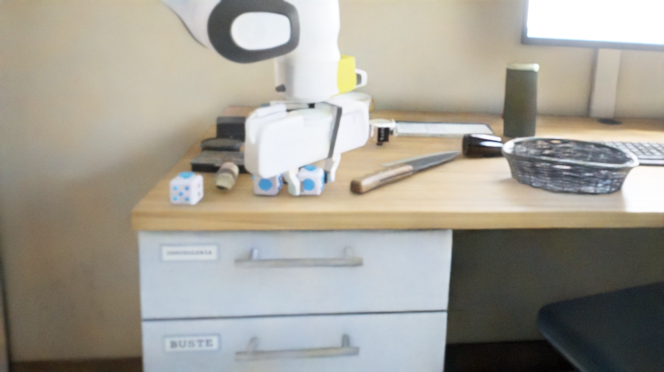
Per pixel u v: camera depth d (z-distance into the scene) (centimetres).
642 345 110.3
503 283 173.4
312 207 88.9
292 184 91.5
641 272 180.7
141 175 149.9
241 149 114.6
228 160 102.0
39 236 148.6
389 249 92.9
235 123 117.6
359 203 91.7
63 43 141.0
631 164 103.3
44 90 142.3
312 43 85.2
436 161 111.5
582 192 103.0
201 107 149.2
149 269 87.1
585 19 146.7
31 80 141.4
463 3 155.4
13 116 142.2
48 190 146.8
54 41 140.6
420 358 97.5
